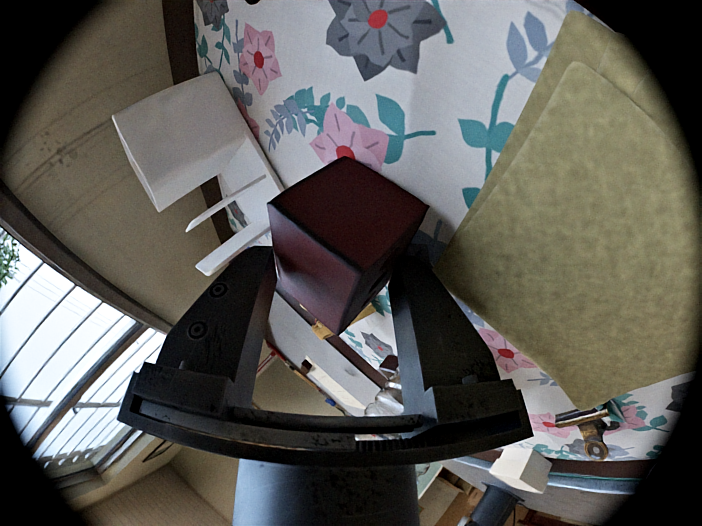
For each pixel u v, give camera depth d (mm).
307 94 107
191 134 131
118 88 152
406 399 92
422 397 77
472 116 69
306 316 381
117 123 98
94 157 180
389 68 74
